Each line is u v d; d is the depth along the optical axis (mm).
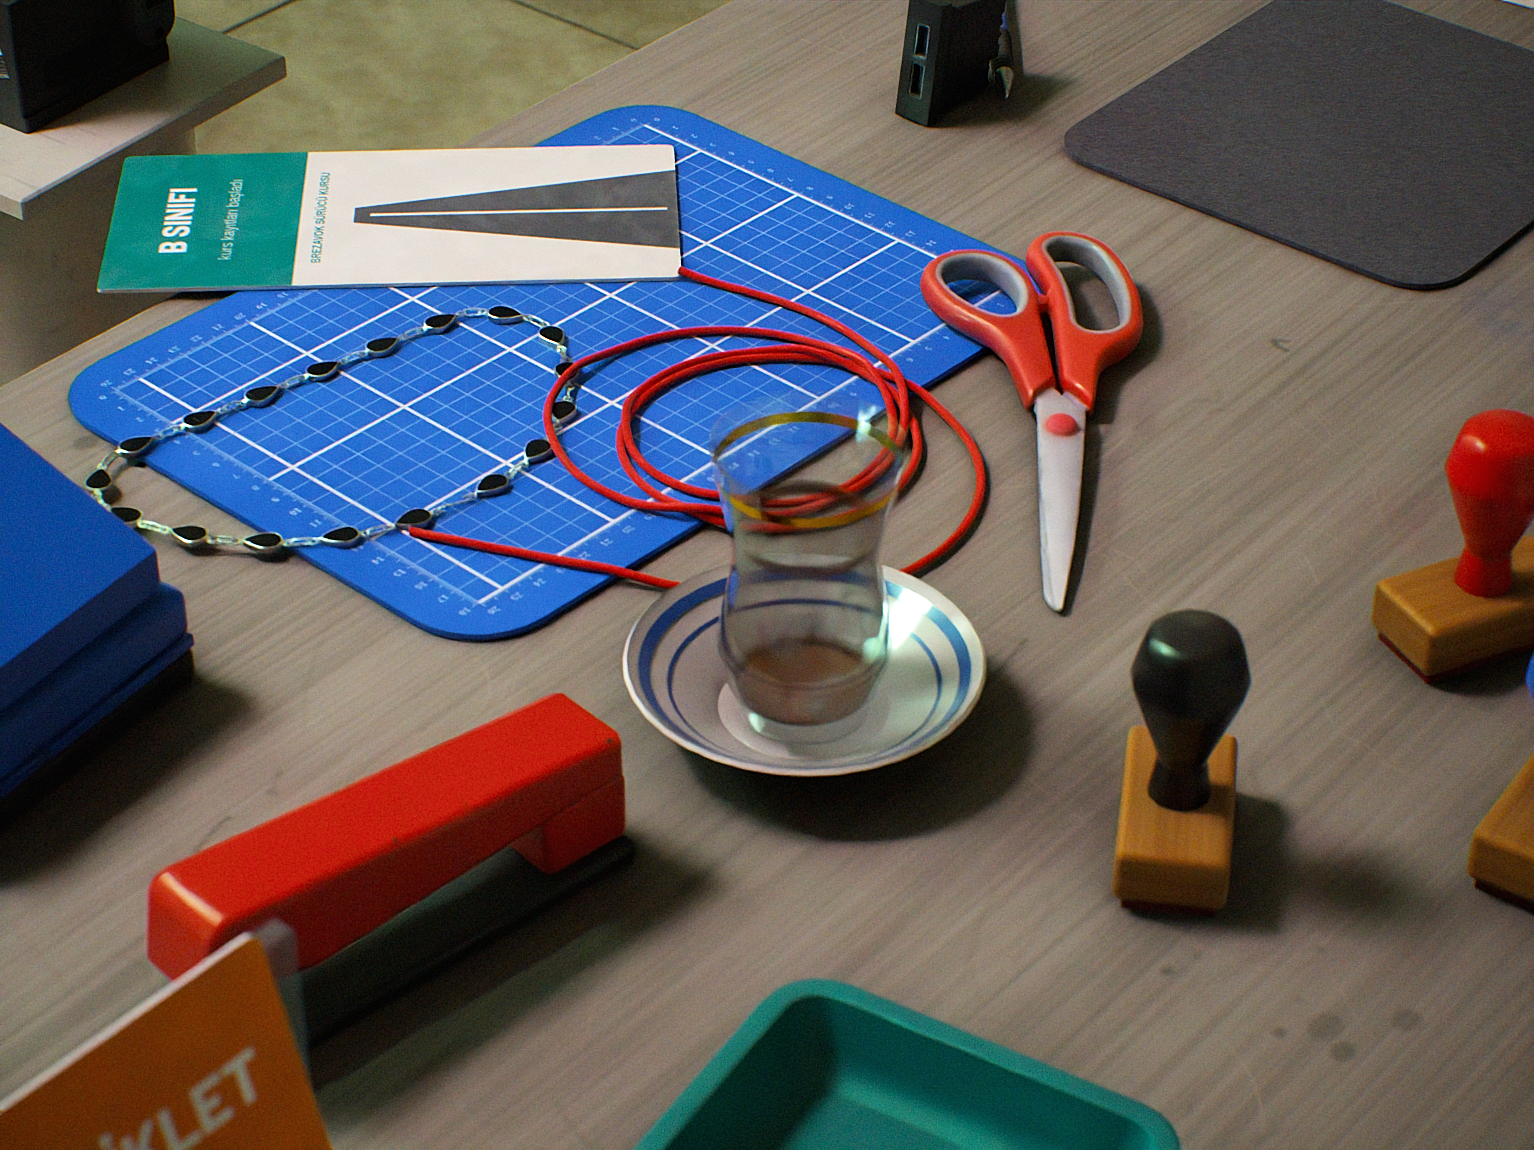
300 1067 632
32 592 961
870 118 1312
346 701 1010
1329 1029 896
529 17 3486
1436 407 1146
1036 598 1054
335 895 869
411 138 3271
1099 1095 841
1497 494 989
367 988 897
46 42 1542
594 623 1042
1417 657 1015
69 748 973
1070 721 1004
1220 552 1075
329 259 1212
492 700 1010
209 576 1061
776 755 984
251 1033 622
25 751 955
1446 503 1099
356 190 1254
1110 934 927
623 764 986
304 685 1016
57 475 992
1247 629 1042
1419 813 970
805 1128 860
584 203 1246
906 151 1291
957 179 1273
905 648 1015
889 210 1247
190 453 1113
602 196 1251
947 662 1002
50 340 1599
